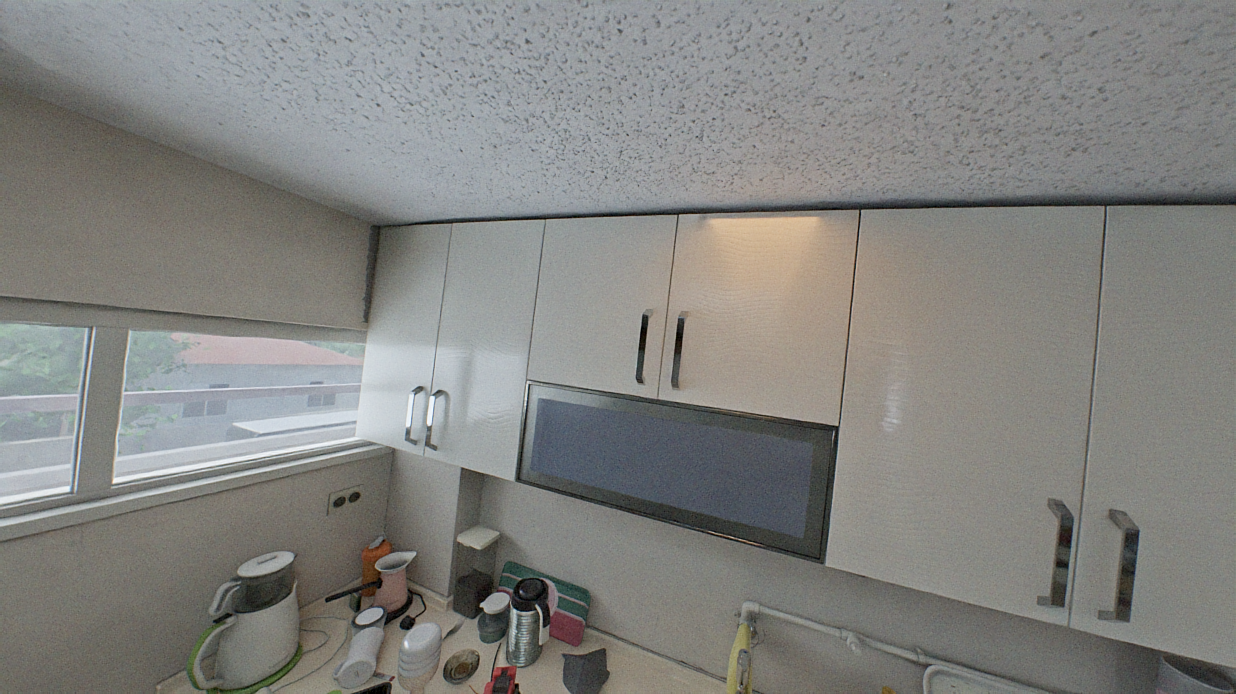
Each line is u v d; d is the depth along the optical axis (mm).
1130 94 405
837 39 387
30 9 415
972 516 643
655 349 860
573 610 1164
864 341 715
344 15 414
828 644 940
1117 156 511
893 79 429
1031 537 613
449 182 852
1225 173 512
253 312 920
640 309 878
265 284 938
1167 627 550
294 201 977
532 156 704
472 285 1062
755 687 993
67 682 676
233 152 764
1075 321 609
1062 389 611
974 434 649
